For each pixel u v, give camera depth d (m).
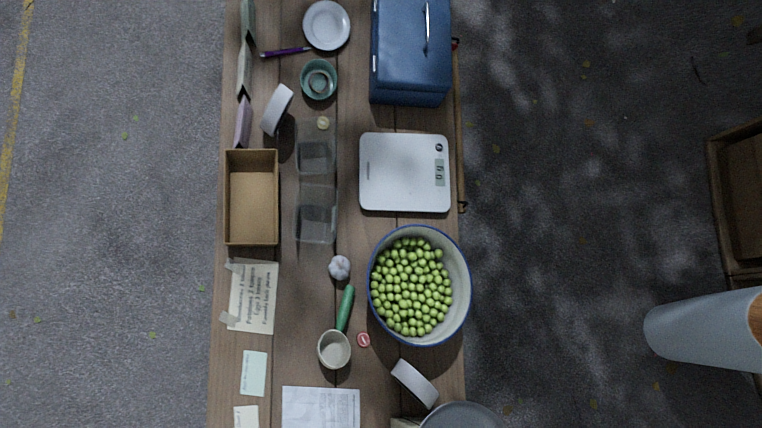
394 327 0.979
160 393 1.719
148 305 1.774
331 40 1.136
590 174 1.870
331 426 0.989
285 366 1.010
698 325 1.555
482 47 1.962
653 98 1.926
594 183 1.863
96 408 1.710
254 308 1.029
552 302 1.782
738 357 1.494
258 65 1.130
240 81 1.077
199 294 1.781
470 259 1.809
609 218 1.839
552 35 1.975
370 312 1.030
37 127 1.894
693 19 1.979
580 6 1.999
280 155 1.092
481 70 1.944
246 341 1.018
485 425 0.780
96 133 1.890
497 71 1.944
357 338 1.017
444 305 0.985
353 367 1.010
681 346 1.626
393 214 1.068
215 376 1.006
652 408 1.717
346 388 1.003
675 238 1.826
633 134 1.900
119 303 1.775
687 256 1.814
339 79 1.124
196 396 1.718
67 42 1.959
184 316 1.767
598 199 1.852
